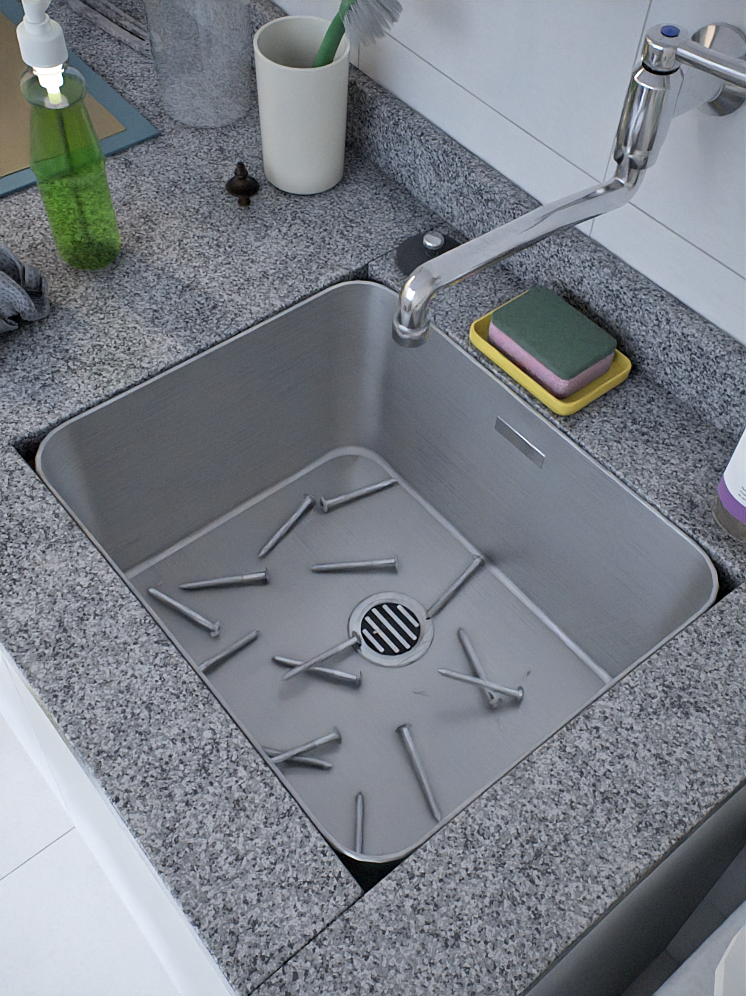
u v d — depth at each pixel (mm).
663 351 914
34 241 1023
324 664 1007
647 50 708
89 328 956
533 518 990
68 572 799
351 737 964
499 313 935
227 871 670
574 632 1021
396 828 915
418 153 1049
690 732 738
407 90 1054
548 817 697
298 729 967
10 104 1142
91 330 955
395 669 1007
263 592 1054
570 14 856
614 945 902
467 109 999
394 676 1002
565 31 868
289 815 692
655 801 707
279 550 1085
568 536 960
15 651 757
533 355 912
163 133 1135
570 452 905
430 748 960
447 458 1059
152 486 1008
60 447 901
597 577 954
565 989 849
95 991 1455
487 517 1050
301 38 1046
